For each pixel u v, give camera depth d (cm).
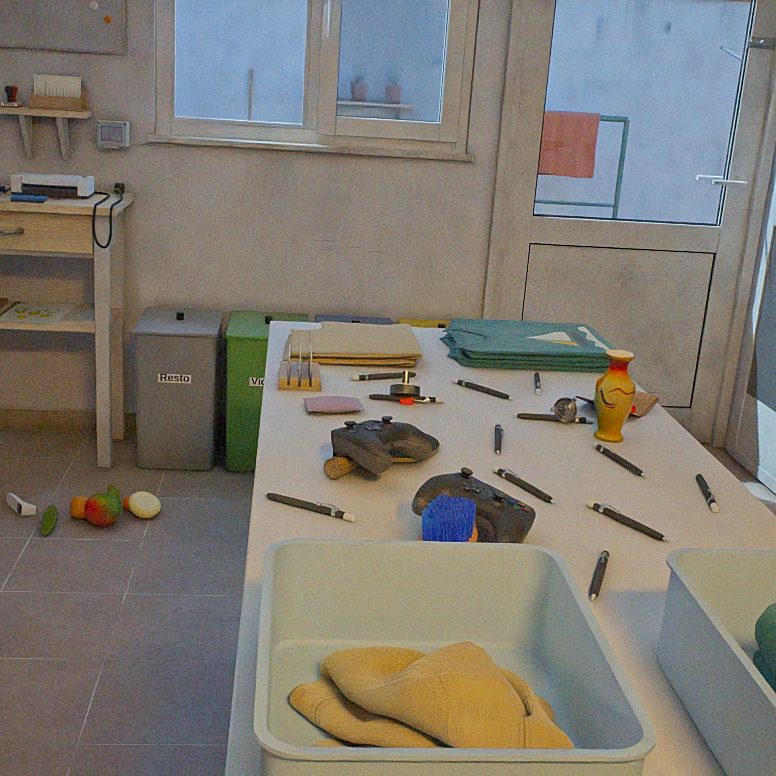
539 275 403.2
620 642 115.2
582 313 409.1
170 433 360.5
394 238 383.1
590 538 140.8
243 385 357.2
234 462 365.7
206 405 358.4
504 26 363.9
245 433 362.7
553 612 106.3
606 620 119.7
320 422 178.7
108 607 272.8
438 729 84.3
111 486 340.4
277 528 137.4
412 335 227.9
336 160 373.1
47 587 280.8
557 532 142.0
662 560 135.8
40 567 291.2
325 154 372.2
